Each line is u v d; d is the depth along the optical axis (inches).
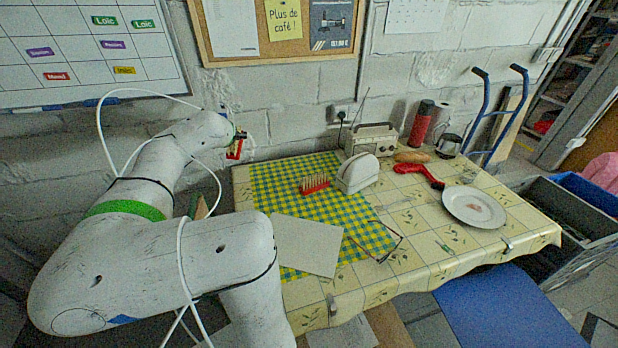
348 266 31.16
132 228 12.84
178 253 11.89
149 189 16.95
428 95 53.17
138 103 36.55
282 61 38.64
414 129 50.94
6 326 40.93
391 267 31.17
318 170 46.33
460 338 34.26
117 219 13.56
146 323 51.24
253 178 44.18
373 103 49.92
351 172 39.03
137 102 36.43
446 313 36.65
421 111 48.19
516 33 50.37
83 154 38.53
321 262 31.23
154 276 11.30
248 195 40.80
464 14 44.18
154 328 50.55
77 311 10.57
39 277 10.89
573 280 55.05
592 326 52.42
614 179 72.41
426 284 31.90
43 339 46.76
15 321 42.47
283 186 42.65
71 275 10.70
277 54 37.99
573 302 56.52
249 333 15.85
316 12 36.05
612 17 83.25
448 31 45.26
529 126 115.92
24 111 31.44
